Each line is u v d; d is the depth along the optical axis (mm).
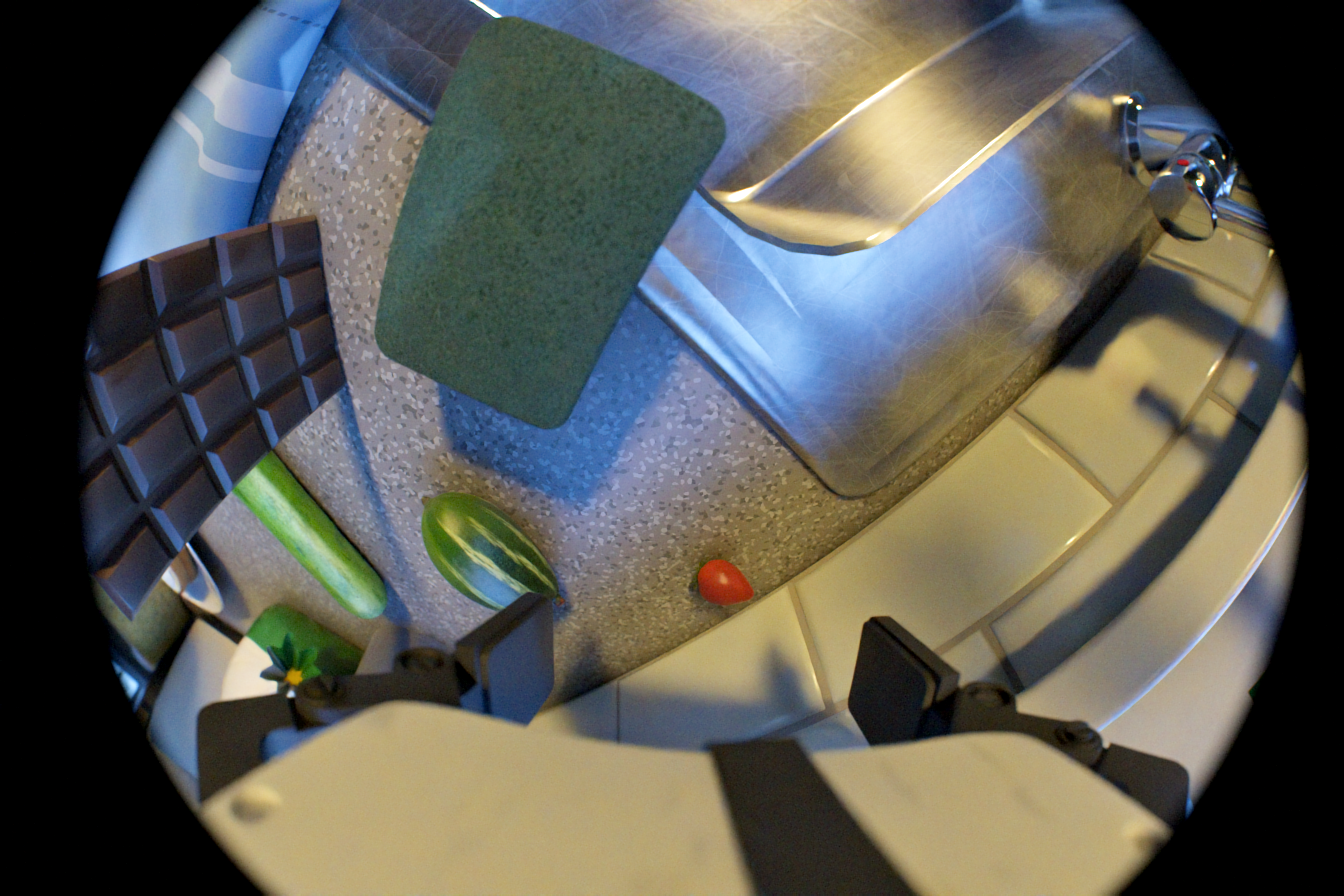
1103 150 85
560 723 265
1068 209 104
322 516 145
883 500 186
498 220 74
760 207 213
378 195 88
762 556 197
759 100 208
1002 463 149
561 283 85
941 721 55
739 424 152
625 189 74
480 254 78
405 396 129
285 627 175
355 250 96
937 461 176
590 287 86
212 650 189
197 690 147
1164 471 83
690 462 160
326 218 87
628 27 170
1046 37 93
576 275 84
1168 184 55
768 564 201
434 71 68
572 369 98
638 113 64
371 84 66
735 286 121
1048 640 95
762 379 138
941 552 152
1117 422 108
